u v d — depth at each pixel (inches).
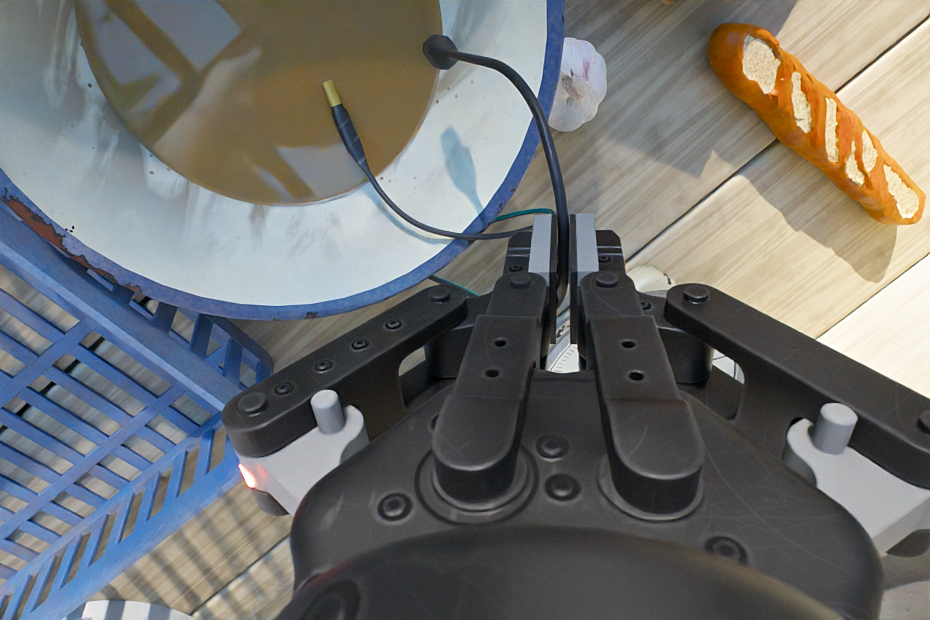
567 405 4.06
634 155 15.84
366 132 12.56
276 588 19.74
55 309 13.80
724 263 18.33
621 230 16.81
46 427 15.07
